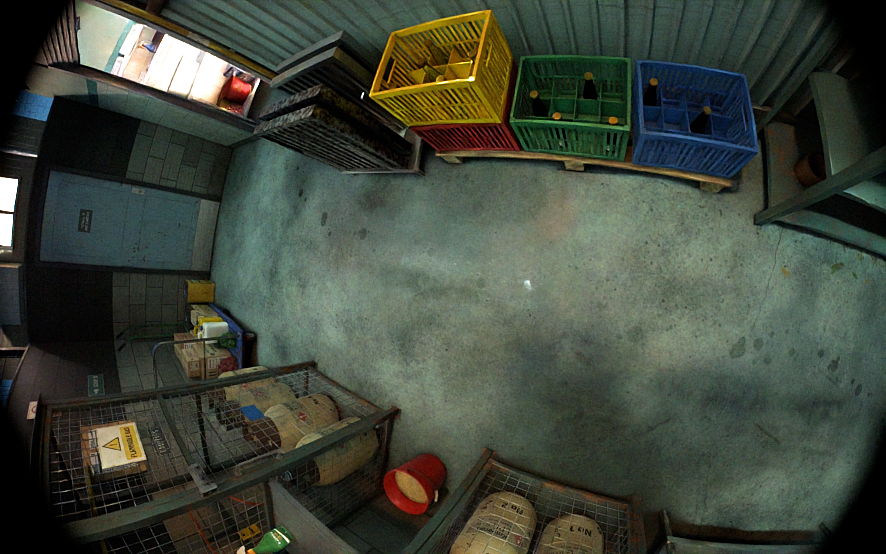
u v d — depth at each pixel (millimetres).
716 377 825
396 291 1518
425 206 1463
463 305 1342
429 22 780
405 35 858
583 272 1110
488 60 744
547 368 1153
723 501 708
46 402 395
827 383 541
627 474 946
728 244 834
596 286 1083
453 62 915
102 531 229
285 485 1294
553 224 1174
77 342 1423
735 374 786
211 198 2681
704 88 681
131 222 1901
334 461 1195
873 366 392
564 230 1152
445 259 1396
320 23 880
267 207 2212
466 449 1293
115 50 1182
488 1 716
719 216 853
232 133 2272
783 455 604
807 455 531
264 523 977
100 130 1372
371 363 1579
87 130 1248
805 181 547
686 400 875
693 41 576
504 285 1259
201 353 1950
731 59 552
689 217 915
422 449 1405
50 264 1141
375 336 1571
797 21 261
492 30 771
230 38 903
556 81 1059
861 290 474
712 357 843
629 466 948
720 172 745
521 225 1237
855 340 477
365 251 1633
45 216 1040
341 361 1691
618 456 977
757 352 746
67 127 1046
